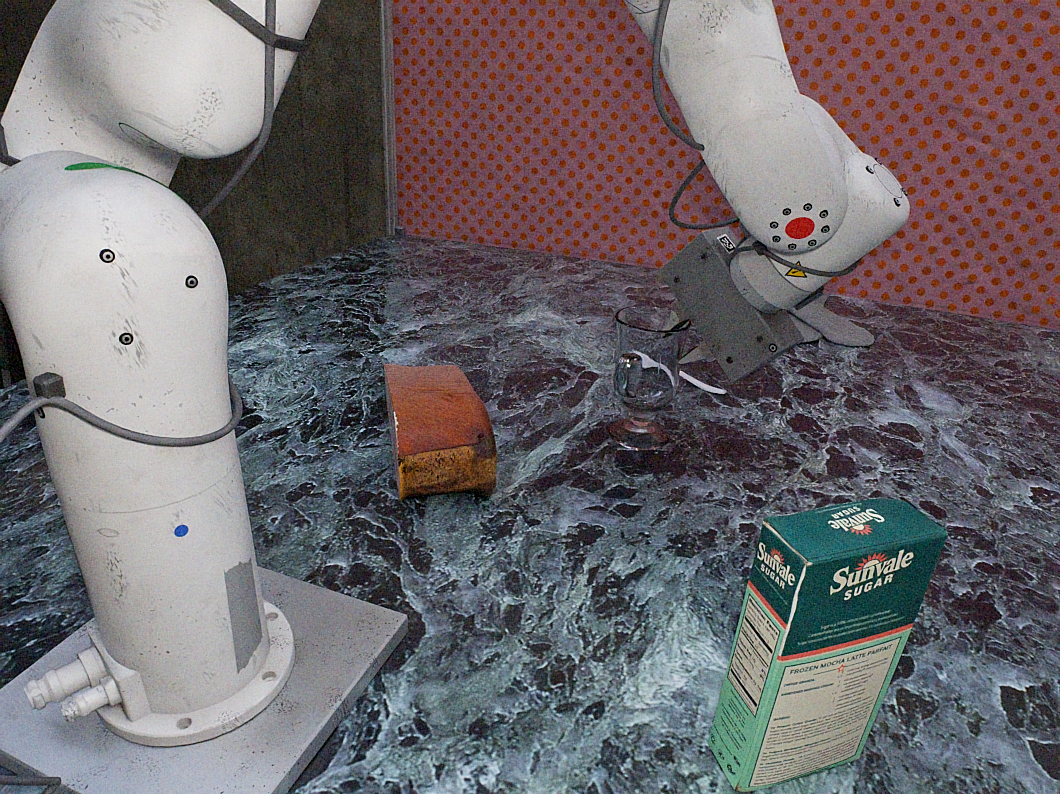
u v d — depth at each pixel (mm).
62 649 463
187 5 295
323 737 428
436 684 479
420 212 1590
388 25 1427
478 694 473
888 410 898
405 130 1525
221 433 365
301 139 1830
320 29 1692
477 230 1560
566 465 744
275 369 929
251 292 1210
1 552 573
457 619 536
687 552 621
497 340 1054
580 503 682
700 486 718
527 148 1448
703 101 472
